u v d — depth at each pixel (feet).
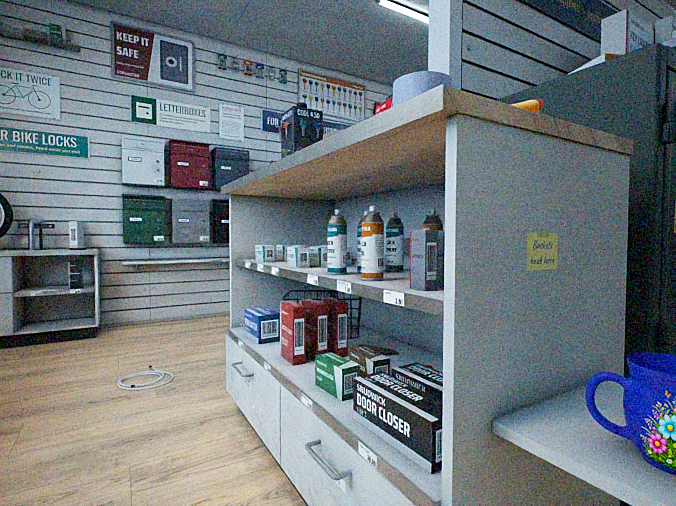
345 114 13.118
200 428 4.639
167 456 4.049
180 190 10.484
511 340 1.916
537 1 4.844
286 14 9.598
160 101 10.143
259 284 5.225
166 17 9.749
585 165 2.230
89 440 4.359
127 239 9.464
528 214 1.958
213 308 11.039
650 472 1.439
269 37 10.715
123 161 9.370
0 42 8.470
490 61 4.465
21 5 8.662
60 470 3.802
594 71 3.113
